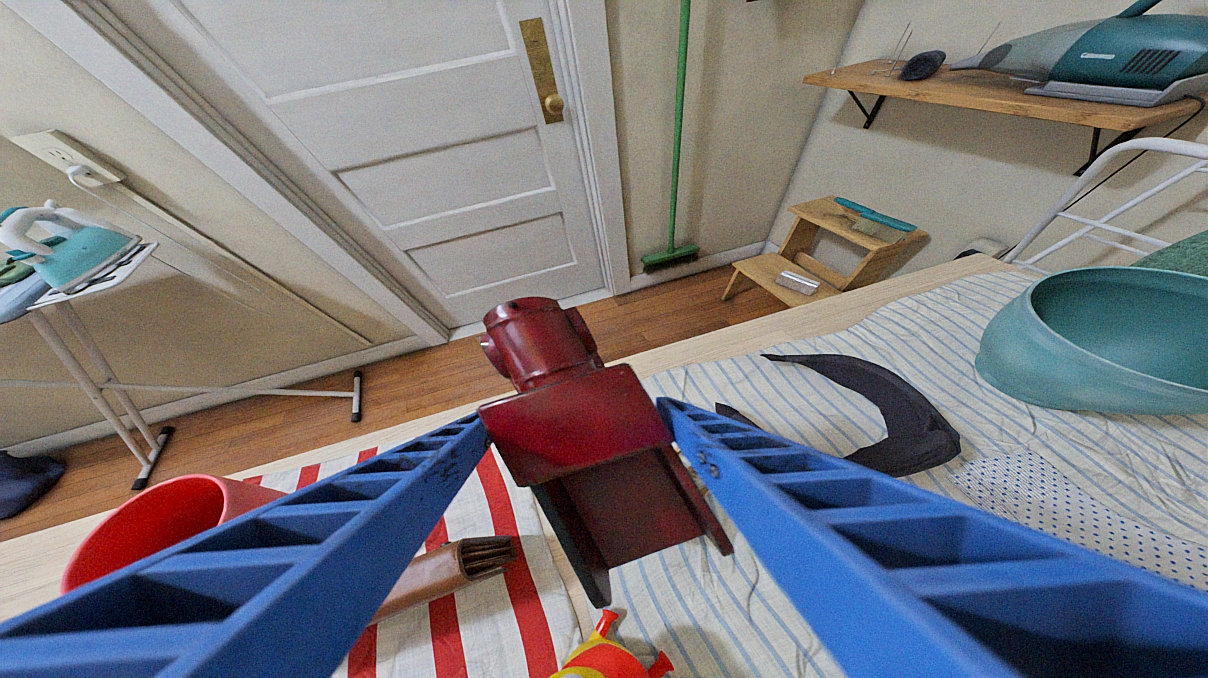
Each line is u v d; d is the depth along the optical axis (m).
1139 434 0.278
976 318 0.378
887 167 1.066
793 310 0.422
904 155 1.010
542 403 0.085
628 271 1.572
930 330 0.374
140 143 0.744
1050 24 0.682
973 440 0.291
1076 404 0.263
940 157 0.937
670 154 1.146
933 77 0.777
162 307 1.075
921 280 0.430
